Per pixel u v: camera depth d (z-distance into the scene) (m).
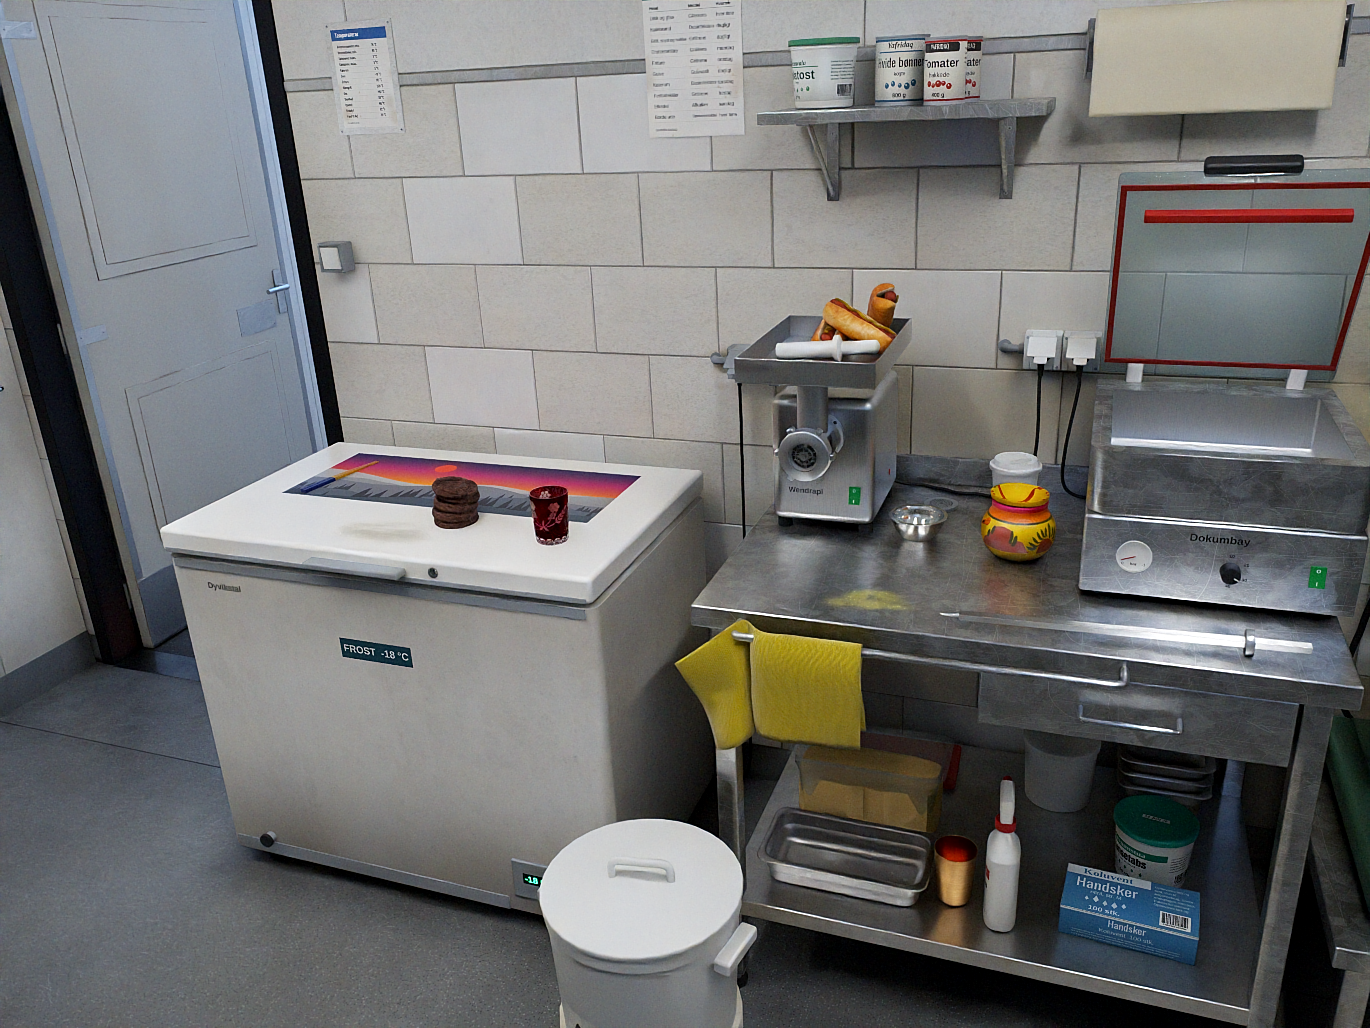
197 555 2.321
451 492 2.179
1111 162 2.046
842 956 2.243
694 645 2.531
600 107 2.346
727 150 2.284
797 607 1.840
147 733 3.170
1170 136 1.994
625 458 2.631
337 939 2.357
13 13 3.008
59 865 2.632
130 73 3.387
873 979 2.183
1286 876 1.692
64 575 3.456
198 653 2.407
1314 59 1.794
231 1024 2.152
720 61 2.222
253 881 2.545
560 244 2.492
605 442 2.634
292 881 2.539
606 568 2.023
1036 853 2.181
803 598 1.870
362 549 2.139
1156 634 1.658
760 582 1.938
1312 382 2.059
